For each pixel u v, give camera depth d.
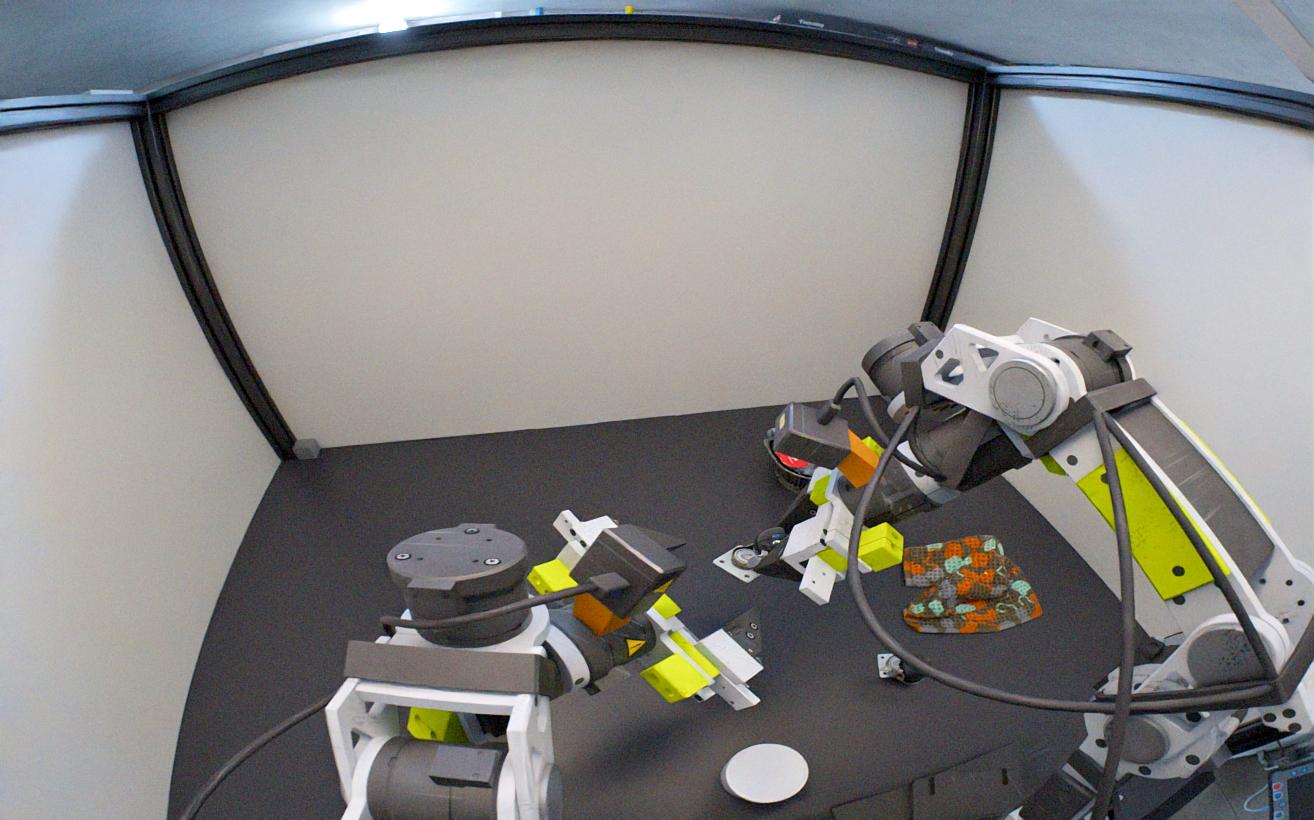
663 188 0.682
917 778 0.360
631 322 0.837
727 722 0.455
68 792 0.149
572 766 0.406
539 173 0.636
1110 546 0.560
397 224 0.647
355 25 0.929
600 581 0.220
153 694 0.352
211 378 0.668
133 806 0.208
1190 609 0.126
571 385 0.907
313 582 0.615
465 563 0.200
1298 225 0.231
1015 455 0.256
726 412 1.005
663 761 0.412
